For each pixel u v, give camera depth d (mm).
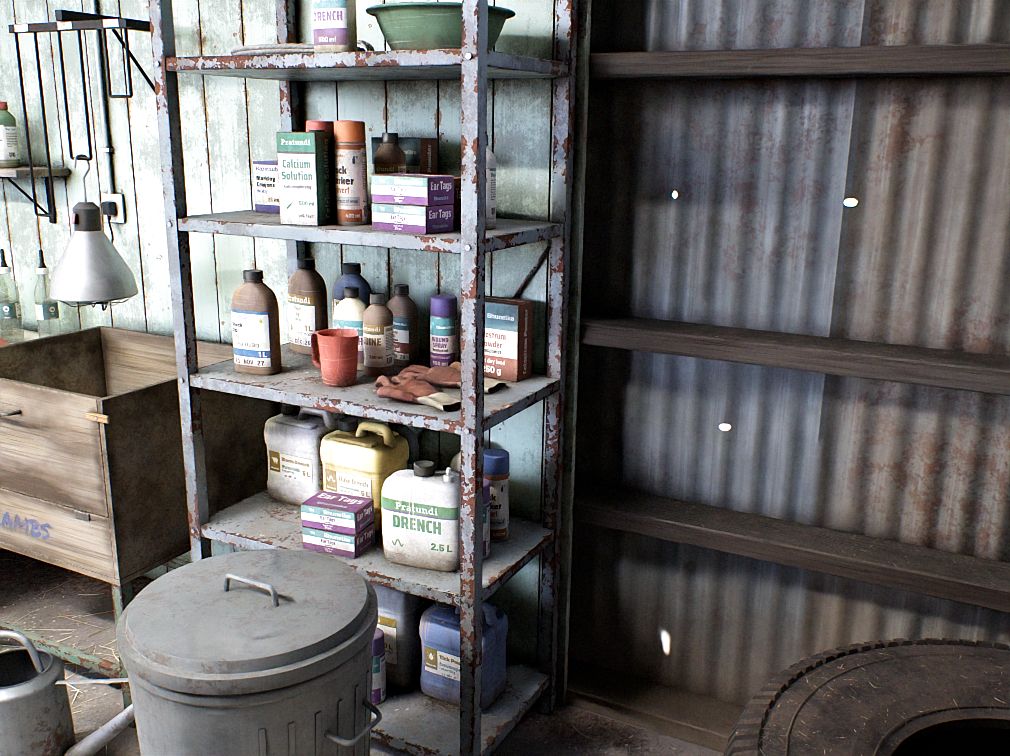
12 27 2381
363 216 2007
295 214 1985
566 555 2348
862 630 2226
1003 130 1878
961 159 1920
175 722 1583
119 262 2441
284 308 2592
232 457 2529
